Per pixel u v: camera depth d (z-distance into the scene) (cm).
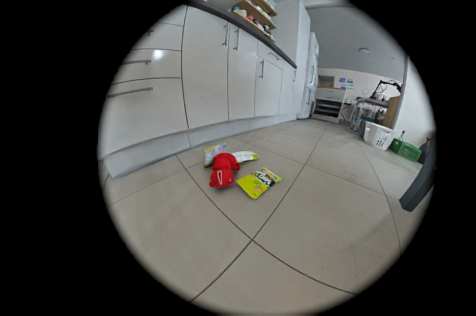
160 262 11.7
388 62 171.1
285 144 81.0
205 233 21.5
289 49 124.9
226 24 40.2
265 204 32.2
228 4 55.9
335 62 319.9
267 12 100.0
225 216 26.9
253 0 74.3
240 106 79.5
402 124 86.9
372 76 300.6
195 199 30.3
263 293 11.6
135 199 23.0
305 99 194.7
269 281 13.8
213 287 11.2
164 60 29.6
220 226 24.0
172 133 50.1
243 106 82.0
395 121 94.2
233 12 64.1
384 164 61.4
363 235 20.9
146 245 13.3
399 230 18.0
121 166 29.1
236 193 35.2
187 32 30.2
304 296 10.7
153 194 27.6
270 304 9.6
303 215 29.0
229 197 33.3
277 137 95.4
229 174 34.3
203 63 45.2
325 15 113.0
